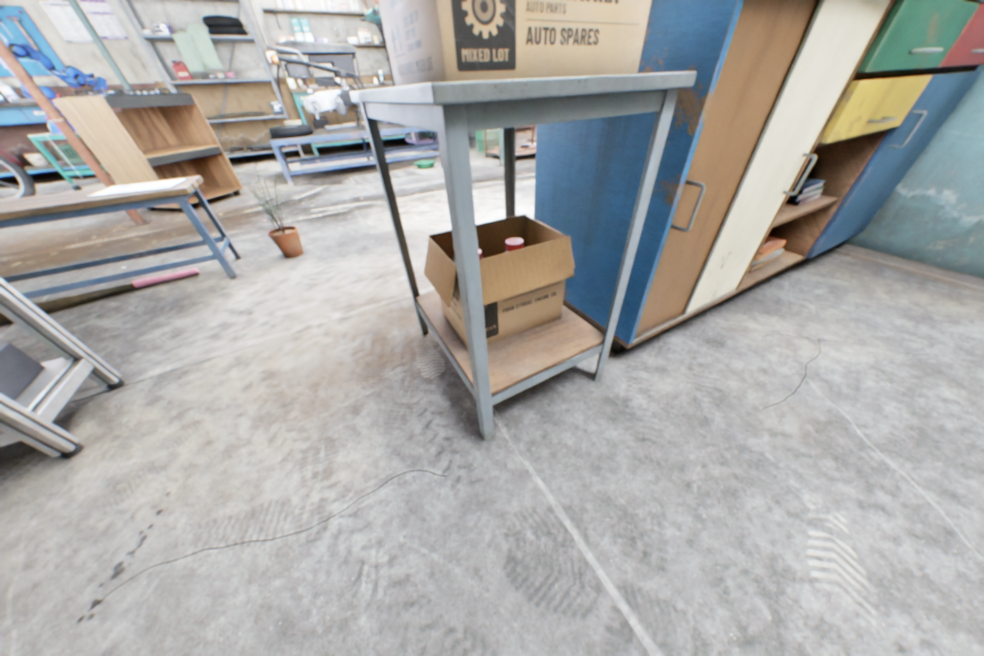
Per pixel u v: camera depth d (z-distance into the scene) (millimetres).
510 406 900
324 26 4482
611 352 1061
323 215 2426
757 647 501
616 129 730
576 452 779
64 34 3770
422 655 510
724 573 577
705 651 500
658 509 668
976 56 1037
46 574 621
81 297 1474
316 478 754
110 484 764
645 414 859
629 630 523
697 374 967
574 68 465
